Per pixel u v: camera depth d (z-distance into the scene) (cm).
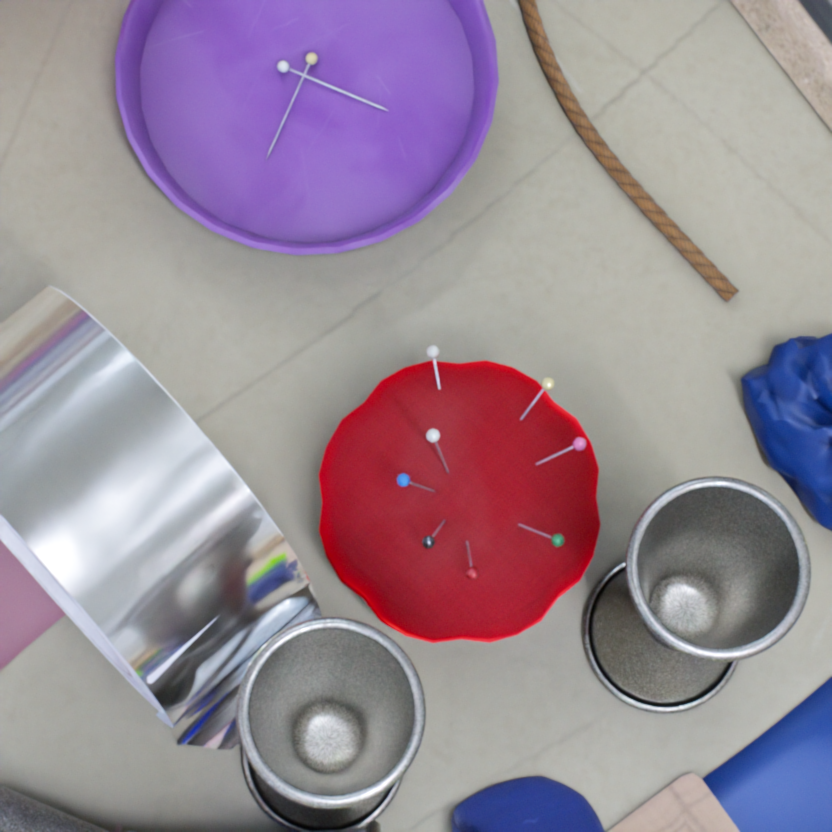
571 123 73.9
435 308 72.5
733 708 70.2
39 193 72.7
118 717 69.4
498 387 67.1
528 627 67.3
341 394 71.8
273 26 73.2
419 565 65.6
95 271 72.3
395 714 61.0
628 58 74.5
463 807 68.8
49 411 60.7
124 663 62.8
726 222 73.4
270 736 61.3
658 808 69.3
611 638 68.8
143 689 64.4
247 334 72.0
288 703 63.1
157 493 60.4
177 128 72.3
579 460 67.0
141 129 71.7
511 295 72.6
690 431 71.9
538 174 73.5
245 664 67.2
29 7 74.0
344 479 66.6
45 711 69.3
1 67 73.6
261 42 73.0
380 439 66.4
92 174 72.9
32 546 59.7
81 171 72.9
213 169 72.1
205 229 72.7
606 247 73.1
